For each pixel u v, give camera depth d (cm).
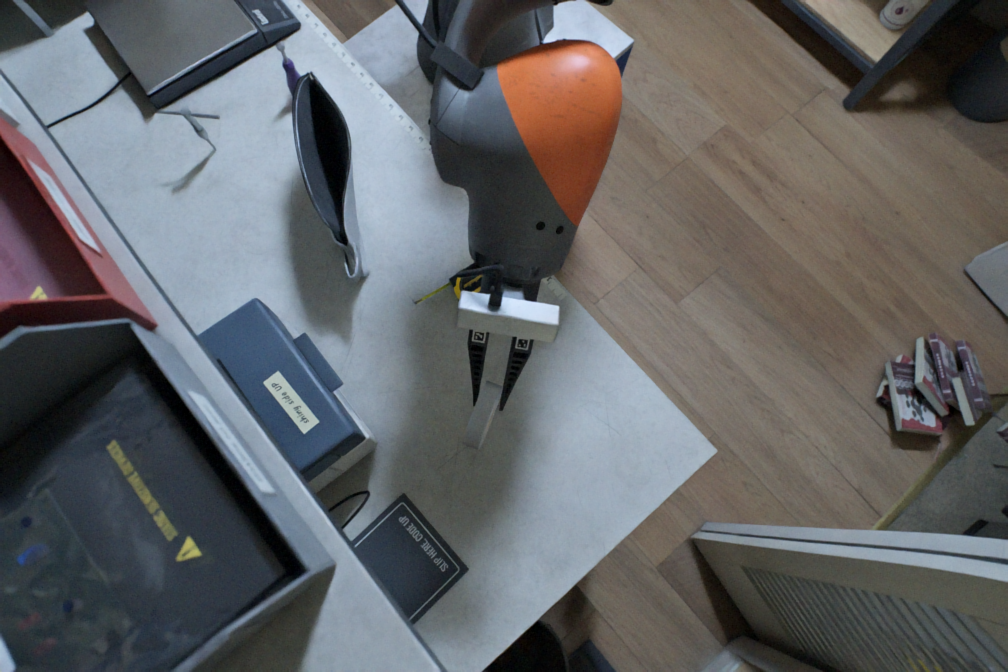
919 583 79.3
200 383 37.2
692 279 183.9
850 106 198.9
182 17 95.4
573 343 86.5
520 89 47.9
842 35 189.9
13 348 28.4
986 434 172.6
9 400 31.1
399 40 116.2
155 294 39.2
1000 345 179.9
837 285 184.2
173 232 90.1
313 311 87.2
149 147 93.9
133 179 92.4
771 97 202.2
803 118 200.1
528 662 154.5
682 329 179.6
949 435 172.3
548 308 53.2
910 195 193.2
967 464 170.1
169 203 91.4
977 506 167.0
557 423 83.4
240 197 91.9
